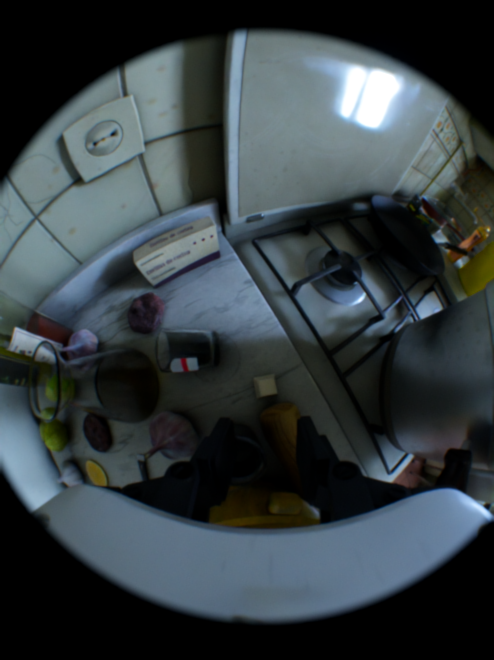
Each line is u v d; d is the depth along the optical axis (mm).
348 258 267
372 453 197
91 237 138
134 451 148
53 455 93
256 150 138
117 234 166
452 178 325
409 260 249
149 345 194
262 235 292
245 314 221
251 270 265
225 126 97
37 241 68
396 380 163
